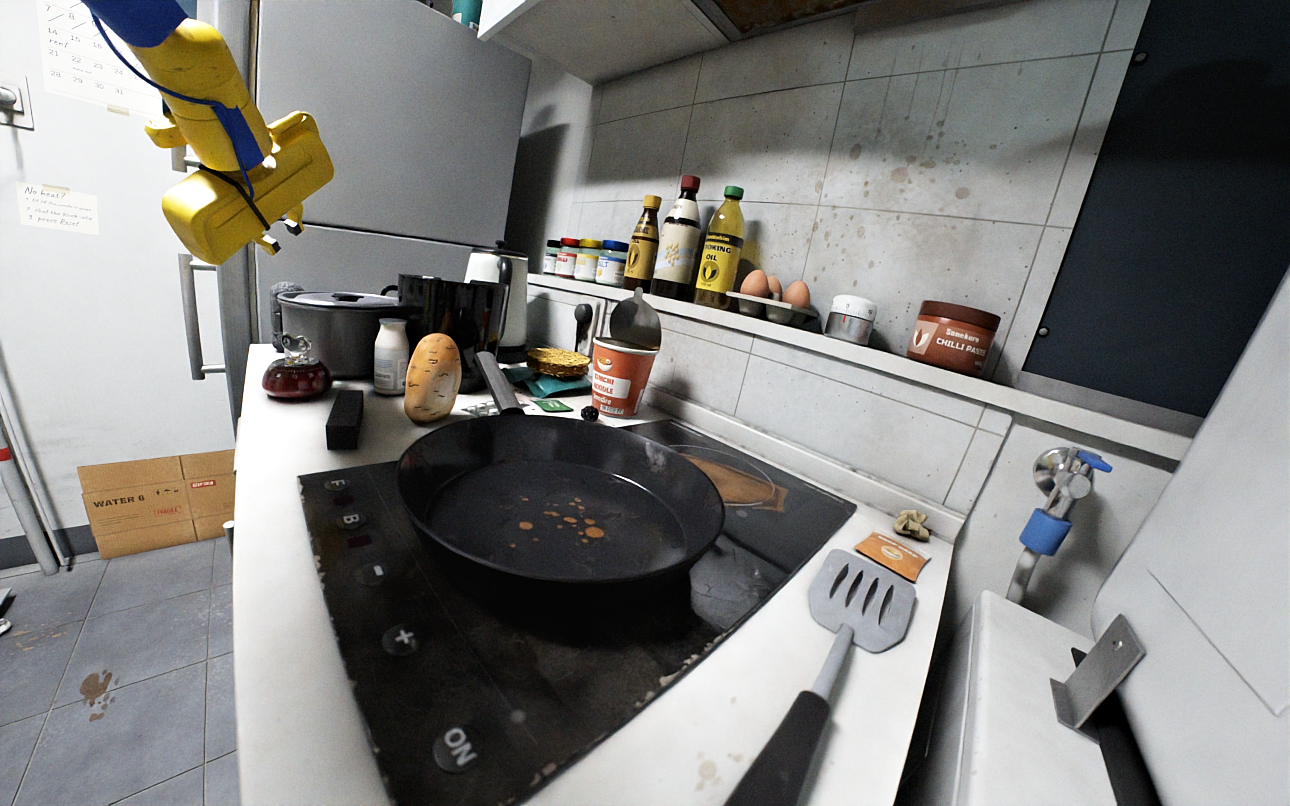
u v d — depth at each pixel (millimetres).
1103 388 370
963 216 446
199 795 586
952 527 394
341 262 737
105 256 845
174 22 221
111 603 871
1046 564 342
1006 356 433
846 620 255
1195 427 316
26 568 874
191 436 1119
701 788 146
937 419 407
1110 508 304
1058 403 322
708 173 712
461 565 200
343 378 550
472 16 760
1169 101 301
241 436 336
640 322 597
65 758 561
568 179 1008
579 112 954
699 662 214
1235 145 275
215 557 1129
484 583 203
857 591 295
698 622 238
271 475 292
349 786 121
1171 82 297
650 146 799
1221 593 147
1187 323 315
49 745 569
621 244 796
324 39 573
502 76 807
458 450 347
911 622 265
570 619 224
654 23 620
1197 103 287
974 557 391
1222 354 299
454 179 832
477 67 764
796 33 555
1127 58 313
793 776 140
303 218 661
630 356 566
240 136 305
